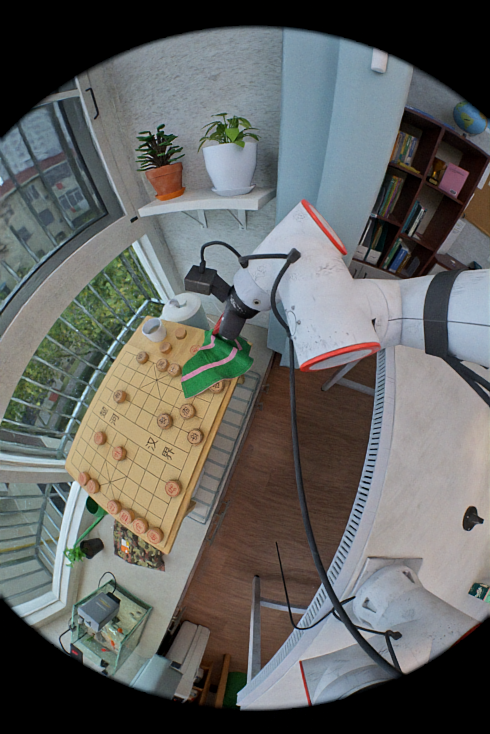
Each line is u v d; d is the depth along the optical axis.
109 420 0.368
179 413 0.363
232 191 0.254
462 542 0.148
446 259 0.723
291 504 0.850
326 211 0.194
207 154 0.188
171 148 0.216
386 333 0.134
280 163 0.177
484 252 0.569
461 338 0.077
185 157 0.262
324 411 1.091
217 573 0.654
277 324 0.557
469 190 0.282
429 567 0.146
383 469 0.273
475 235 0.537
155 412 0.379
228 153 0.182
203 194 0.296
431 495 0.228
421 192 0.566
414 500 0.231
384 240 0.879
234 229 0.443
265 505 0.854
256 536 0.769
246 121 0.152
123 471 0.314
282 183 0.206
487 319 0.054
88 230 0.275
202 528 0.474
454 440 0.272
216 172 0.218
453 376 0.348
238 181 0.239
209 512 0.470
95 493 0.278
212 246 0.519
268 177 0.287
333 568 0.213
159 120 0.162
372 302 0.124
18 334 0.196
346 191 0.158
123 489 0.296
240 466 0.960
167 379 0.416
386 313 0.125
